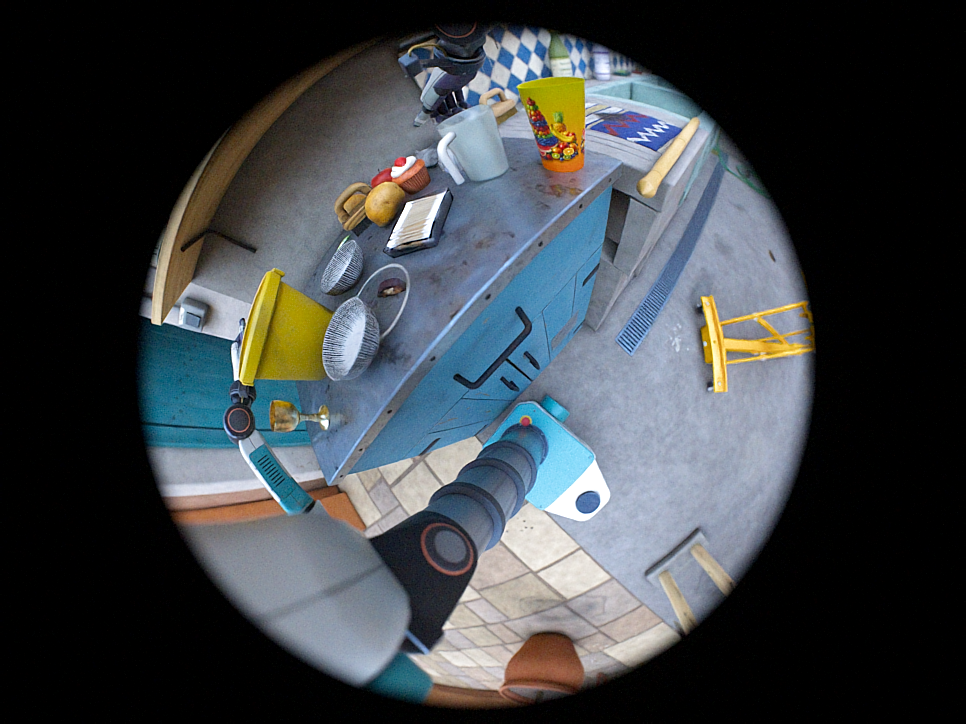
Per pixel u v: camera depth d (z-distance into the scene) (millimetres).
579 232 248
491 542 217
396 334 233
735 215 454
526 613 669
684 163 119
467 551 131
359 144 257
